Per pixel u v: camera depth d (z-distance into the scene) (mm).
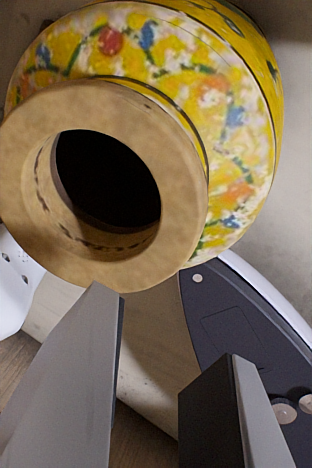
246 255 352
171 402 439
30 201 176
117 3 173
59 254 180
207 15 180
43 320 436
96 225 195
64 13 310
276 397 324
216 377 126
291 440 337
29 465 76
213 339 312
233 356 128
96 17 173
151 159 153
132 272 175
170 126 150
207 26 172
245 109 173
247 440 109
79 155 249
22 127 160
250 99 172
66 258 180
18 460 76
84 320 105
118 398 456
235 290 294
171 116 154
